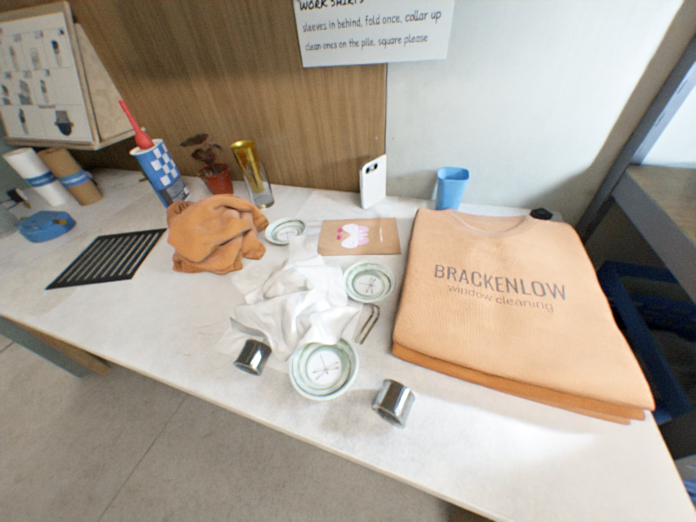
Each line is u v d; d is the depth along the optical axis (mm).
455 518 734
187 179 906
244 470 928
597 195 544
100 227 714
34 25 694
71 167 761
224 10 563
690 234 348
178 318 463
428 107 556
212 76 668
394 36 497
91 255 622
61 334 458
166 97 754
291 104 648
